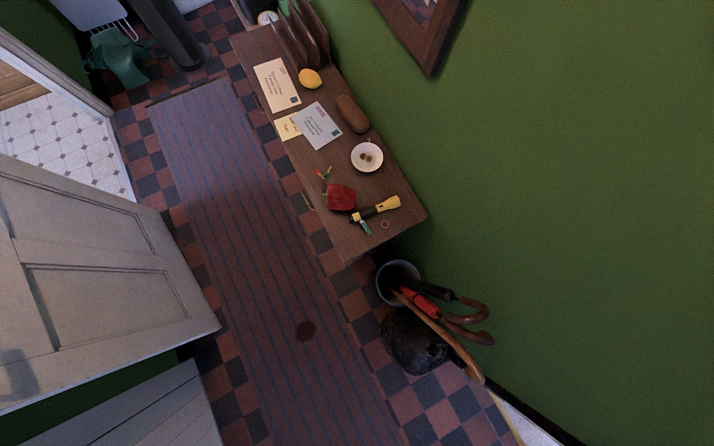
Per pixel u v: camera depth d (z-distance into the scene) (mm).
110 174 1619
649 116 237
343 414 1291
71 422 749
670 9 198
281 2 1203
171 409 1081
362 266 1486
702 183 226
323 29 760
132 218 1290
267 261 1484
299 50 832
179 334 1060
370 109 826
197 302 1320
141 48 1746
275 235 1524
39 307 671
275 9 1329
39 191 900
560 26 267
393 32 530
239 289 1443
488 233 552
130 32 1915
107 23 1888
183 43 1652
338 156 783
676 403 342
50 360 617
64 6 1579
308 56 868
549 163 349
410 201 748
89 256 903
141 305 992
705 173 221
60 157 1646
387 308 1427
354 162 758
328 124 808
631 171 269
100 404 841
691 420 334
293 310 1416
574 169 322
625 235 303
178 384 1177
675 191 245
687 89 209
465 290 804
